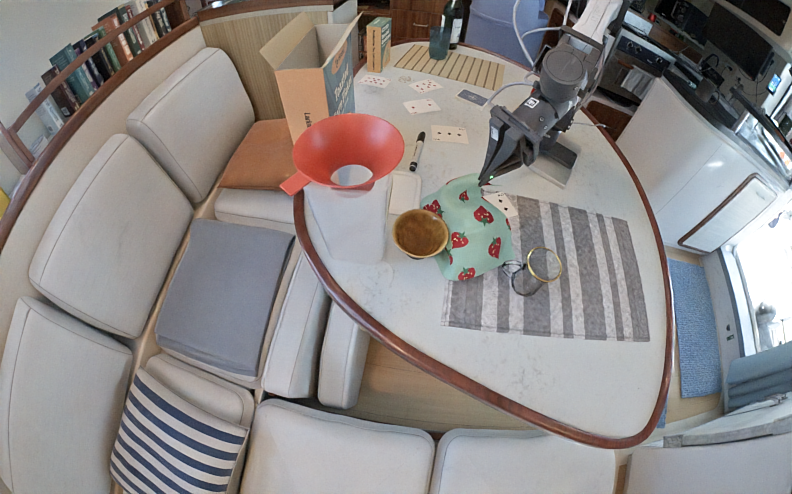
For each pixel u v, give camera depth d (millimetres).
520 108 366
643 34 1290
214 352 609
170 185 682
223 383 630
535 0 1039
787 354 422
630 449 813
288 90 337
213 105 792
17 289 265
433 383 1019
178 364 638
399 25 1696
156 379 528
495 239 463
